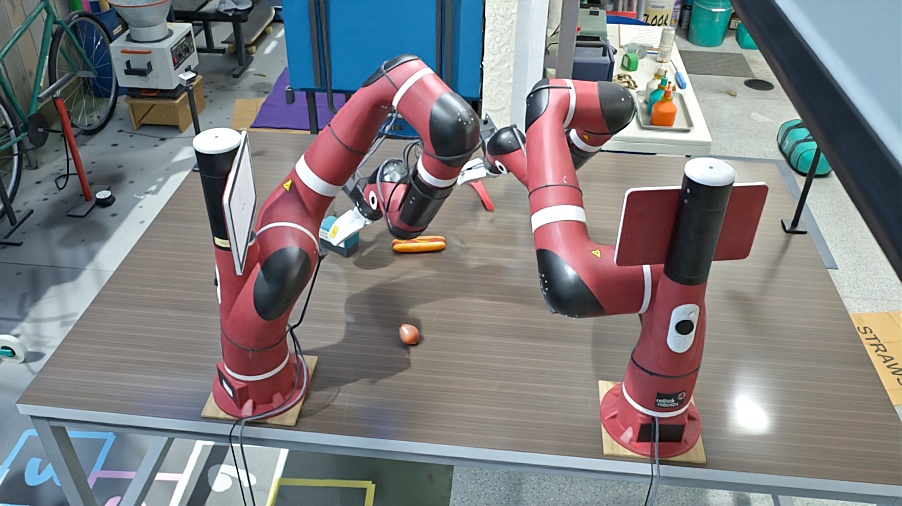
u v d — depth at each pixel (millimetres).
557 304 1442
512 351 1787
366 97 1473
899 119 188
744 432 1595
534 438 1577
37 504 2363
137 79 4195
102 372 1716
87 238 3531
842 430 1601
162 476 2455
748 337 1835
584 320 1879
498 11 2485
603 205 2309
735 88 4992
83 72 4227
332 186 1573
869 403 1664
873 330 3060
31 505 2360
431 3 2816
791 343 1819
